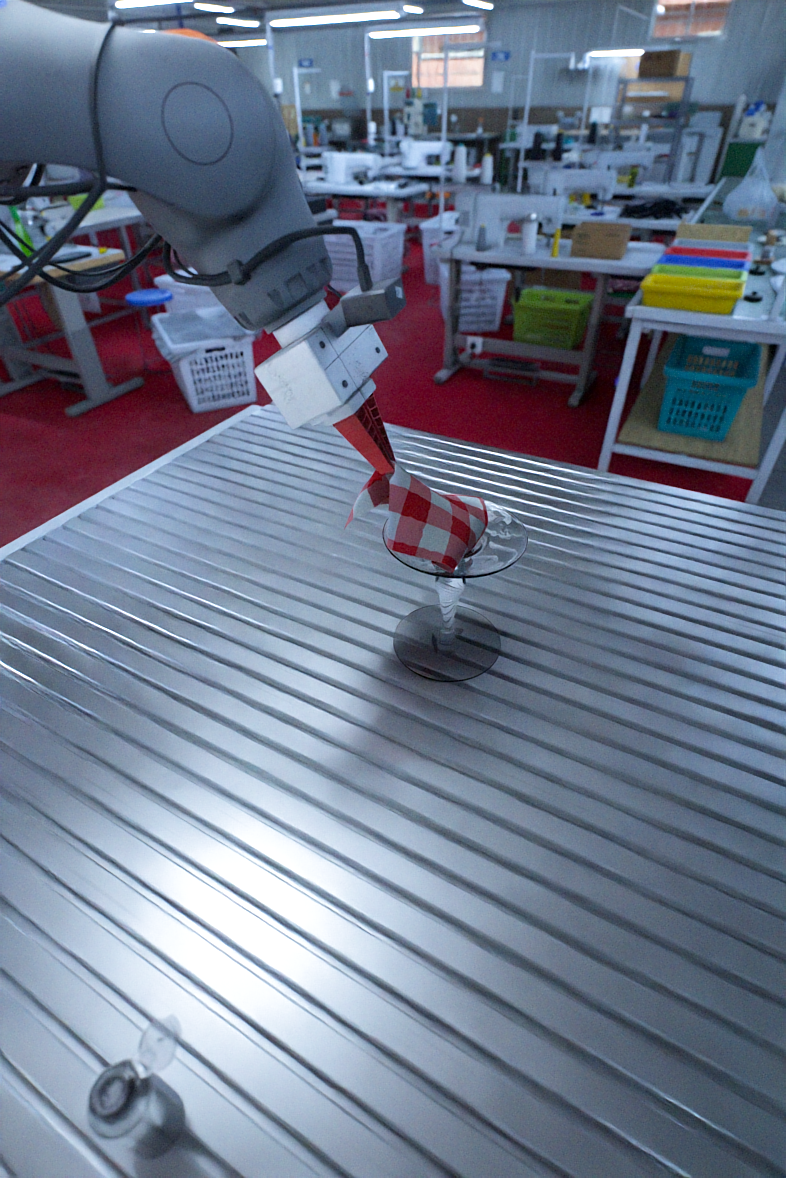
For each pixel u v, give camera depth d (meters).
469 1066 0.404
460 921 0.476
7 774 0.586
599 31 9.921
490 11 10.431
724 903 0.482
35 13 0.358
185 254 0.466
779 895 0.486
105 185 0.385
